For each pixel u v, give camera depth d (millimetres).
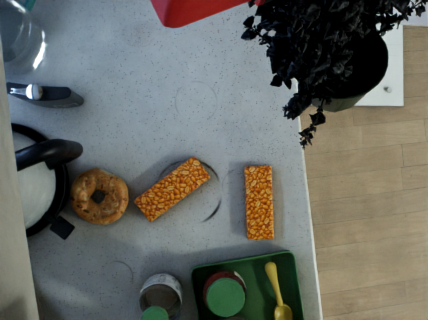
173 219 918
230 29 920
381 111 1854
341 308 1860
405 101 1867
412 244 1894
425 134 1885
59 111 878
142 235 910
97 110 888
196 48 911
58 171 866
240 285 862
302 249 958
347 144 1838
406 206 1884
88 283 898
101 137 891
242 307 855
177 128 912
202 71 915
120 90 893
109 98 891
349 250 1856
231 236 936
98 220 872
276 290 936
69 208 887
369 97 1829
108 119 892
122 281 907
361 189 1854
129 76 894
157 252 915
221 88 922
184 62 909
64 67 876
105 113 891
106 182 869
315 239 1834
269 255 927
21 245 292
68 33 874
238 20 921
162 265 918
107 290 904
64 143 716
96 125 889
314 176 1823
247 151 934
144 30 895
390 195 1872
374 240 1870
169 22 359
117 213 876
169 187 899
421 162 1887
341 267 1854
